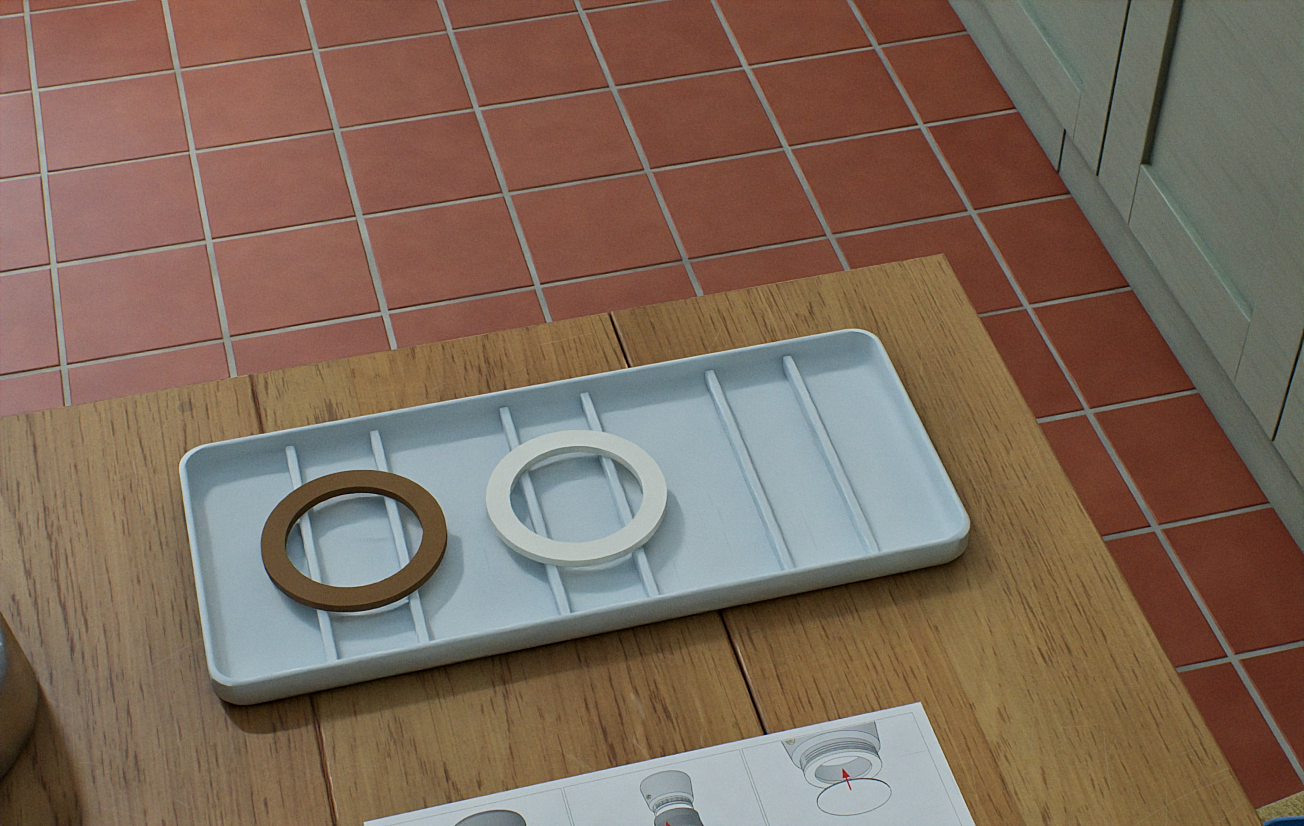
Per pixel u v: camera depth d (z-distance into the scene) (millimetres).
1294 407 1696
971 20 2402
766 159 2260
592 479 882
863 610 836
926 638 826
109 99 2332
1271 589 1835
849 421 907
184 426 908
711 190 2223
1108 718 799
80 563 853
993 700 805
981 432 906
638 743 790
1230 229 1764
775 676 813
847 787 776
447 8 2459
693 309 962
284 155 2263
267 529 847
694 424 905
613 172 2244
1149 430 1972
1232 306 1768
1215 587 1837
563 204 2206
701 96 2339
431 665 811
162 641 825
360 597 822
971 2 2392
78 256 2146
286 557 837
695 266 2136
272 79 2359
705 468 887
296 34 2421
